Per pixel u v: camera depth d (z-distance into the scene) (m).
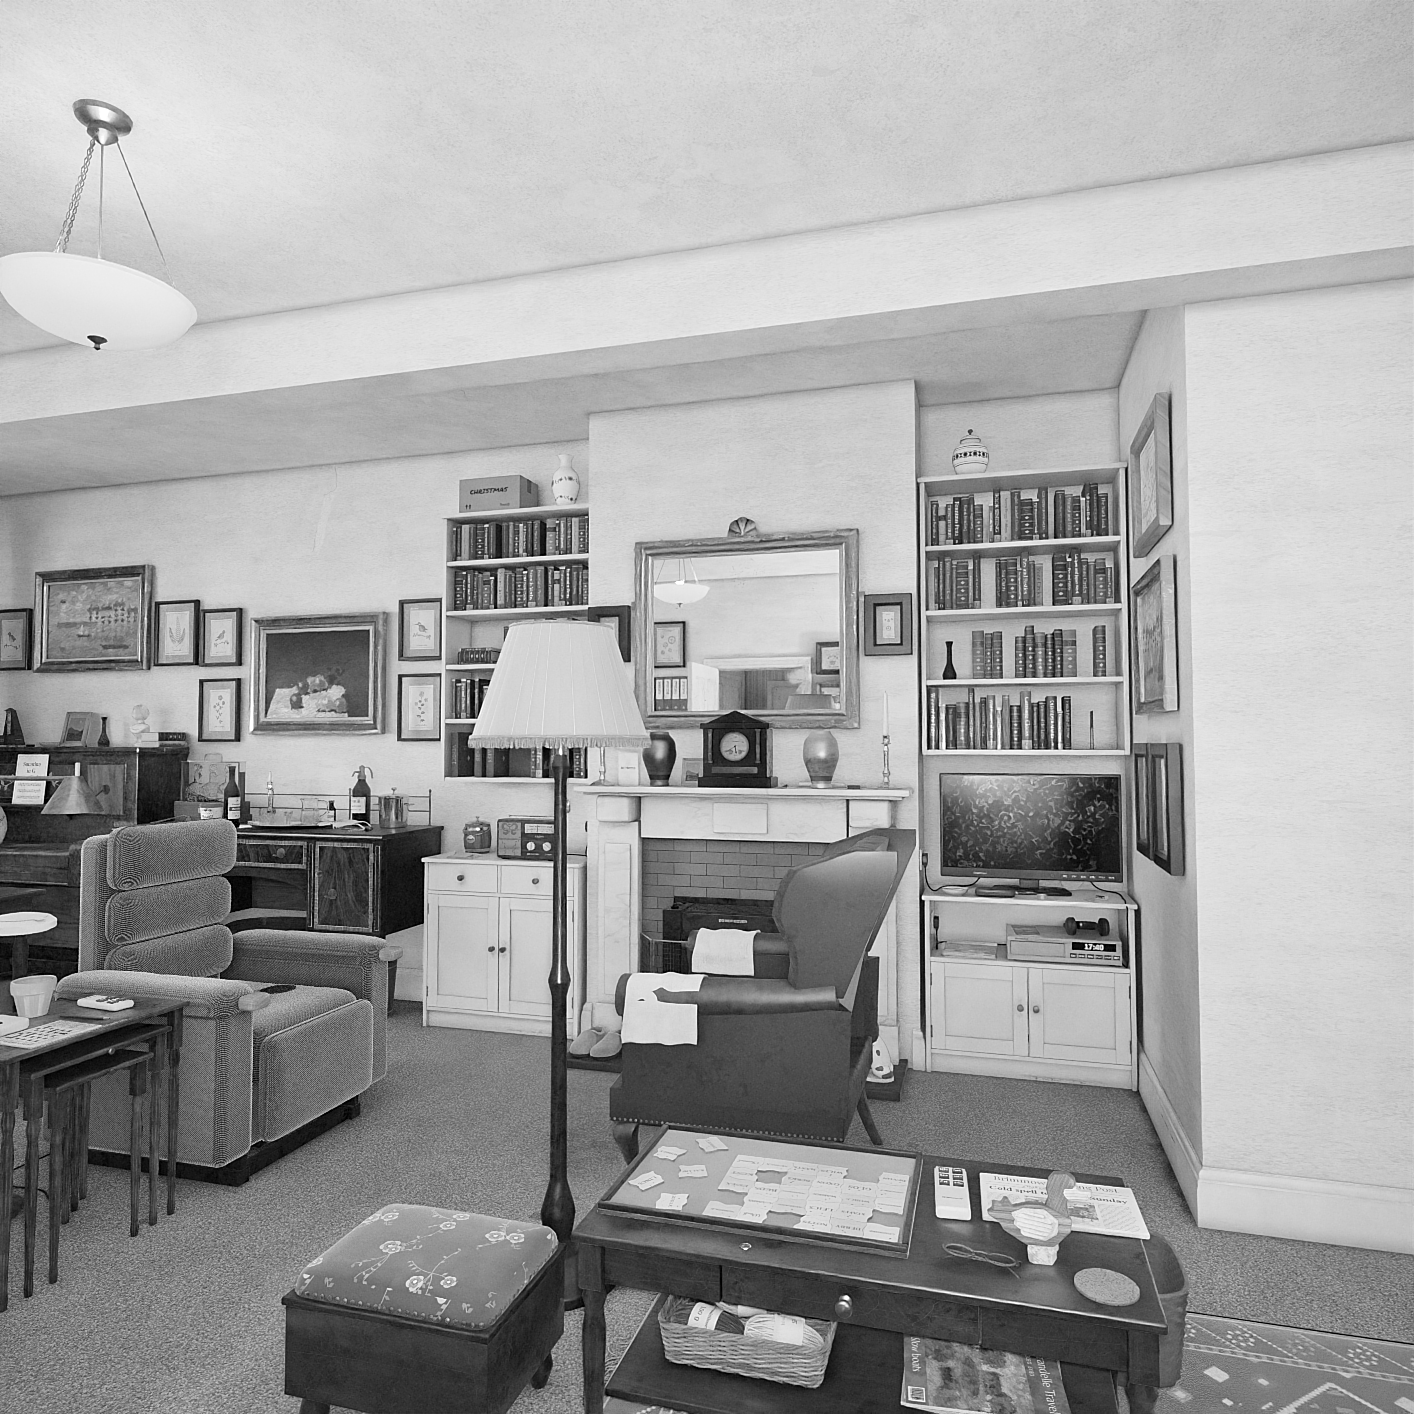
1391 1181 2.543
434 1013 4.544
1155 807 3.113
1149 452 3.274
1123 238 2.635
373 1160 3.076
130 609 5.620
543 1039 4.333
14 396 3.766
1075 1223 1.744
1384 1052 2.558
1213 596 2.718
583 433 4.760
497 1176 2.961
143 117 2.357
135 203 2.732
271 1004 3.200
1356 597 2.619
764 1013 2.664
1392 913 2.566
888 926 3.915
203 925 3.461
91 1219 2.695
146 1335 2.167
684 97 2.285
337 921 4.528
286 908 5.197
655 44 2.112
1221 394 2.733
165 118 2.361
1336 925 2.601
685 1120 2.721
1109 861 3.912
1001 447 4.285
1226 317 2.737
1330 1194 2.570
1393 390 2.613
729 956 3.348
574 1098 3.612
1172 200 2.604
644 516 4.377
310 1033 3.074
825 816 4.015
